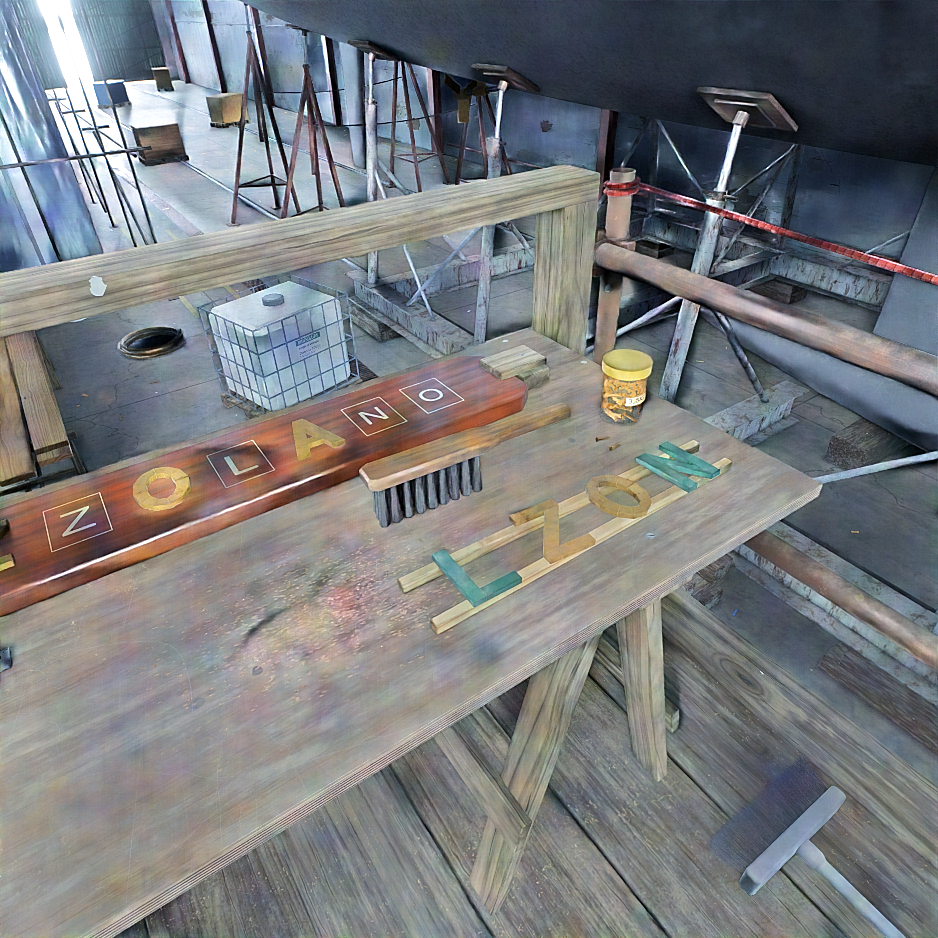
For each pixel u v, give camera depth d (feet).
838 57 9.975
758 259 28.476
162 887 1.539
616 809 4.216
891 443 19.329
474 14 15.250
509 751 3.326
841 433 19.302
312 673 2.012
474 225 3.445
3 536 2.430
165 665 2.053
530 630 2.121
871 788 4.056
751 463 2.818
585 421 3.130
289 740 1.833
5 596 2.200
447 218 3.333
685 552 2.390
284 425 3.007
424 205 3.295
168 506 2.531
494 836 3.580
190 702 1.942
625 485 2.605
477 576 2.324
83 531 2.444
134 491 2.593
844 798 4.027
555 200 3.667
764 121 12.548
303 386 22.042
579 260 4.027
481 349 3.792
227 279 2.862
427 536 2.503
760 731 4.623
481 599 2.144
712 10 10.629
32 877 1.565
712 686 4.930
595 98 16.729
